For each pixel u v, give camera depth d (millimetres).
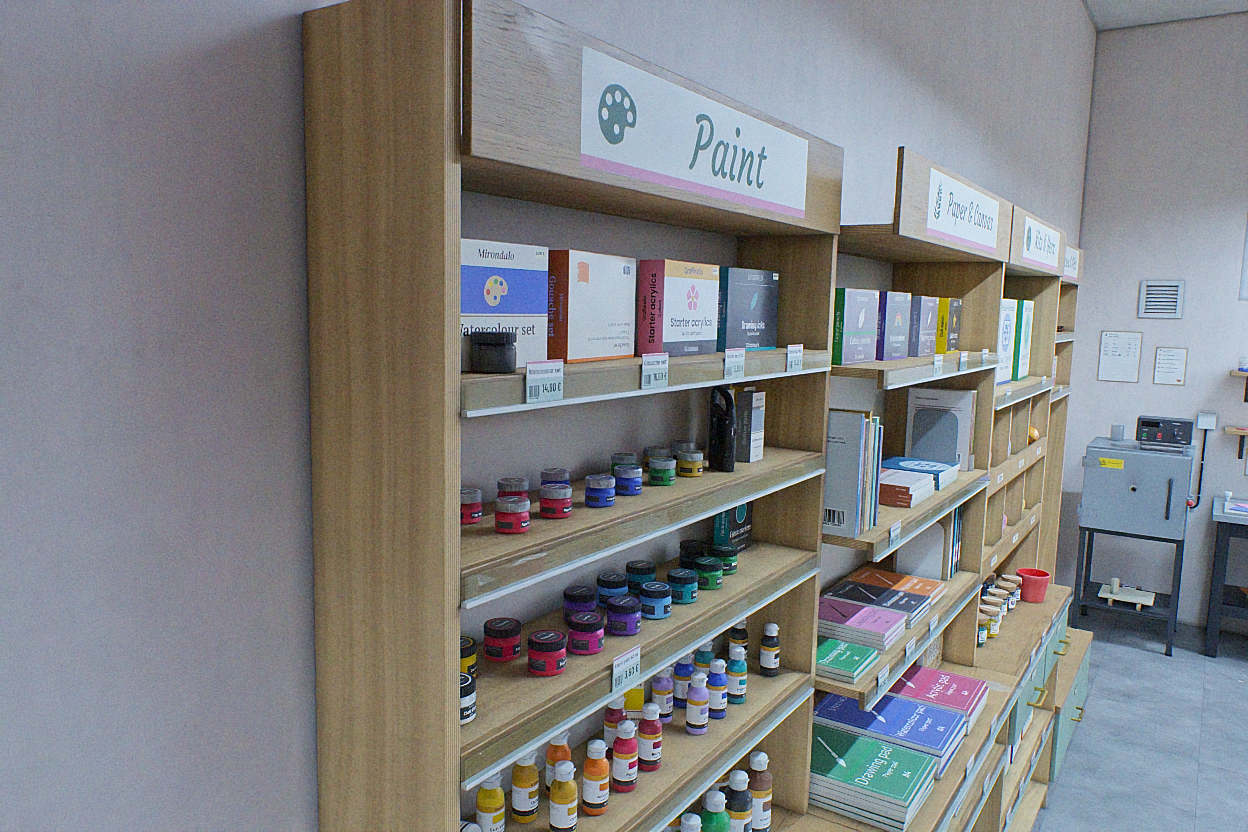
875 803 1730
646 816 1237
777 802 1793
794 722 1757
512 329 1018
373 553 920
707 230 1610
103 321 774
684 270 1333
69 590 770
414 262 849
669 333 1309
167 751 858
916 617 2070
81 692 786
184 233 827
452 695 889
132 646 820
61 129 733
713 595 1427
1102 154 5472
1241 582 5274
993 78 3364
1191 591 5419
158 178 802
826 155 1533
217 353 864
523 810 1205
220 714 901
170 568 844
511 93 865
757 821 1652
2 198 703
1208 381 5275
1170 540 4871
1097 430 5622
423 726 901
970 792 2237
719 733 1476
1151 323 5409
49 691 764
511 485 1142
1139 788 3542
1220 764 3748
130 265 789
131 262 789
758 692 1636
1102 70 5432
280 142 901
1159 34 5255
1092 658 4874
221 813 912
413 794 919
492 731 958
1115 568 5636
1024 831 3058
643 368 1123
